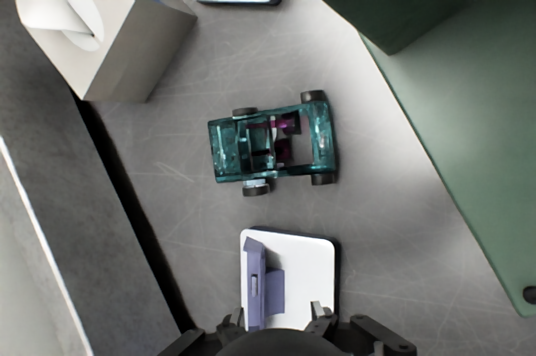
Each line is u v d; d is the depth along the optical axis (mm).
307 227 368
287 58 357
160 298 413
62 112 426
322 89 345
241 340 157
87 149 429
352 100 334
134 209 474
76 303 343
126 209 480
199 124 413
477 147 268
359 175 339
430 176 312
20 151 368
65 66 380
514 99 254
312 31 343
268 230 377
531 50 247
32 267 358
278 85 364
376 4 185
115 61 367
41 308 357
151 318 394
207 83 401
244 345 150
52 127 407
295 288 361
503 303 299
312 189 361
